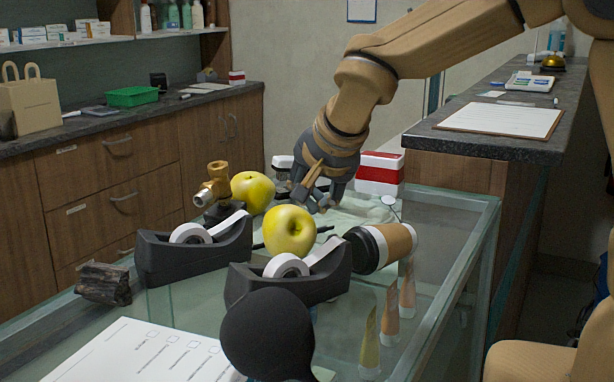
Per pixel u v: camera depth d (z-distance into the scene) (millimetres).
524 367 563
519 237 1471
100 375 534
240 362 492
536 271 2778
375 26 2794
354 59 501
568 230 2661
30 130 1984
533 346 596
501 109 1284
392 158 986
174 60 3099
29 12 2272
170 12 2840
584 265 2667
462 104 1365
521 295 2070
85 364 550
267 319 486
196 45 3248
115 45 2703
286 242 734
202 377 531
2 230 1861
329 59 2967
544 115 1220
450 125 1130
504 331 1567
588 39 2376
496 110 1273
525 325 2326
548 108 1300
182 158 2647
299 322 498
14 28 2224
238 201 875
